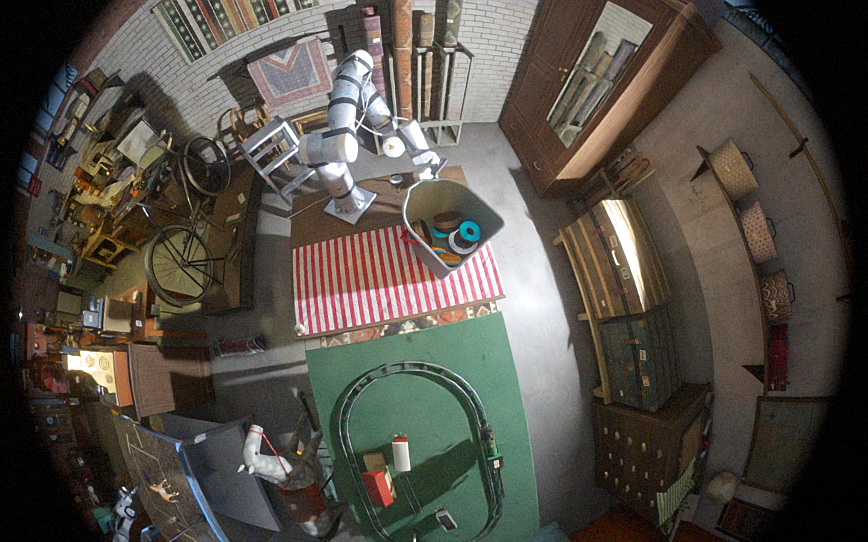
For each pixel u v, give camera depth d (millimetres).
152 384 704
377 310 879
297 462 767
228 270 1443
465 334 889
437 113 1929
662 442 681
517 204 1941
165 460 440
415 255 949
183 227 1074
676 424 636
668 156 895
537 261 1792
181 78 607
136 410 469
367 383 817
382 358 848
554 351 1590
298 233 957
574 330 1642
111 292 1367
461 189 772
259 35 712
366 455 713
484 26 1086
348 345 854
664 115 771
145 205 677
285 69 945
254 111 1344
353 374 824
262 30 685
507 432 779
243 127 1440
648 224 1273
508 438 771
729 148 332
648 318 1012
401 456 664
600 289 1369
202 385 1216
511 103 1873
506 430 781
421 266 937
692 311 939
